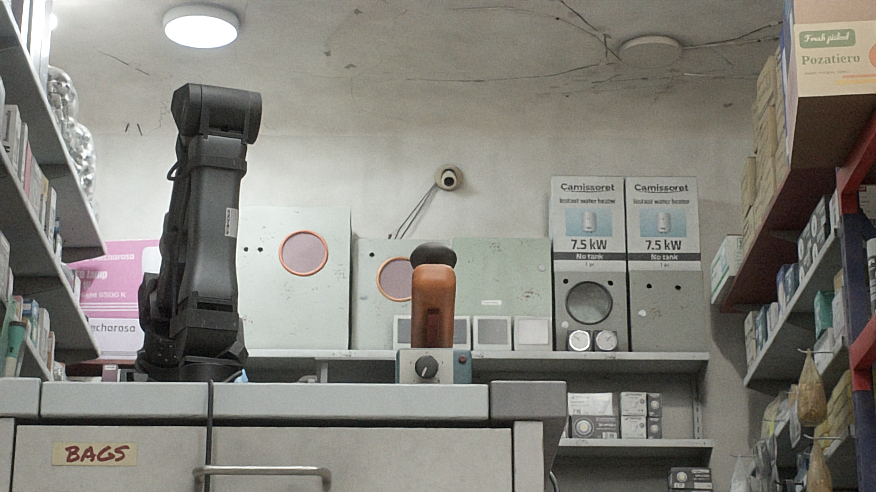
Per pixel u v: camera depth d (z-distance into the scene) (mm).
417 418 2018
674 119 8127
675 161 8130
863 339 5339
